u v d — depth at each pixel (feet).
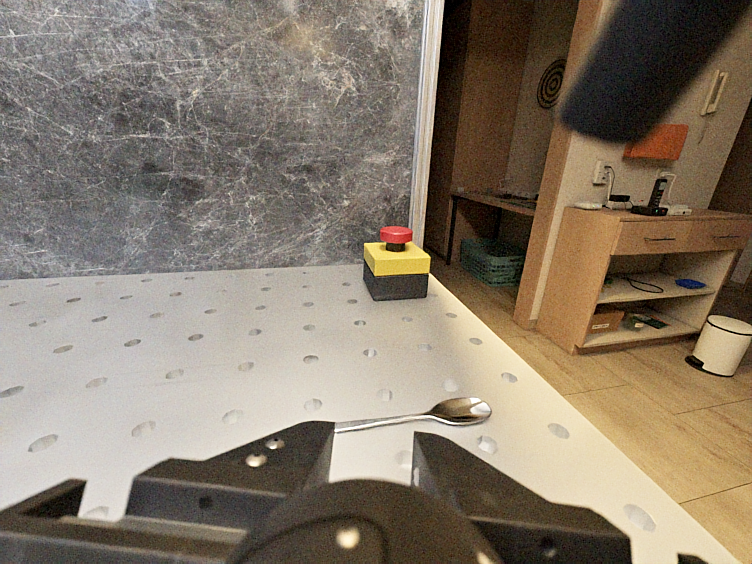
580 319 5.463
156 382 0.744
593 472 0.563
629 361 5.598
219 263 1.442
